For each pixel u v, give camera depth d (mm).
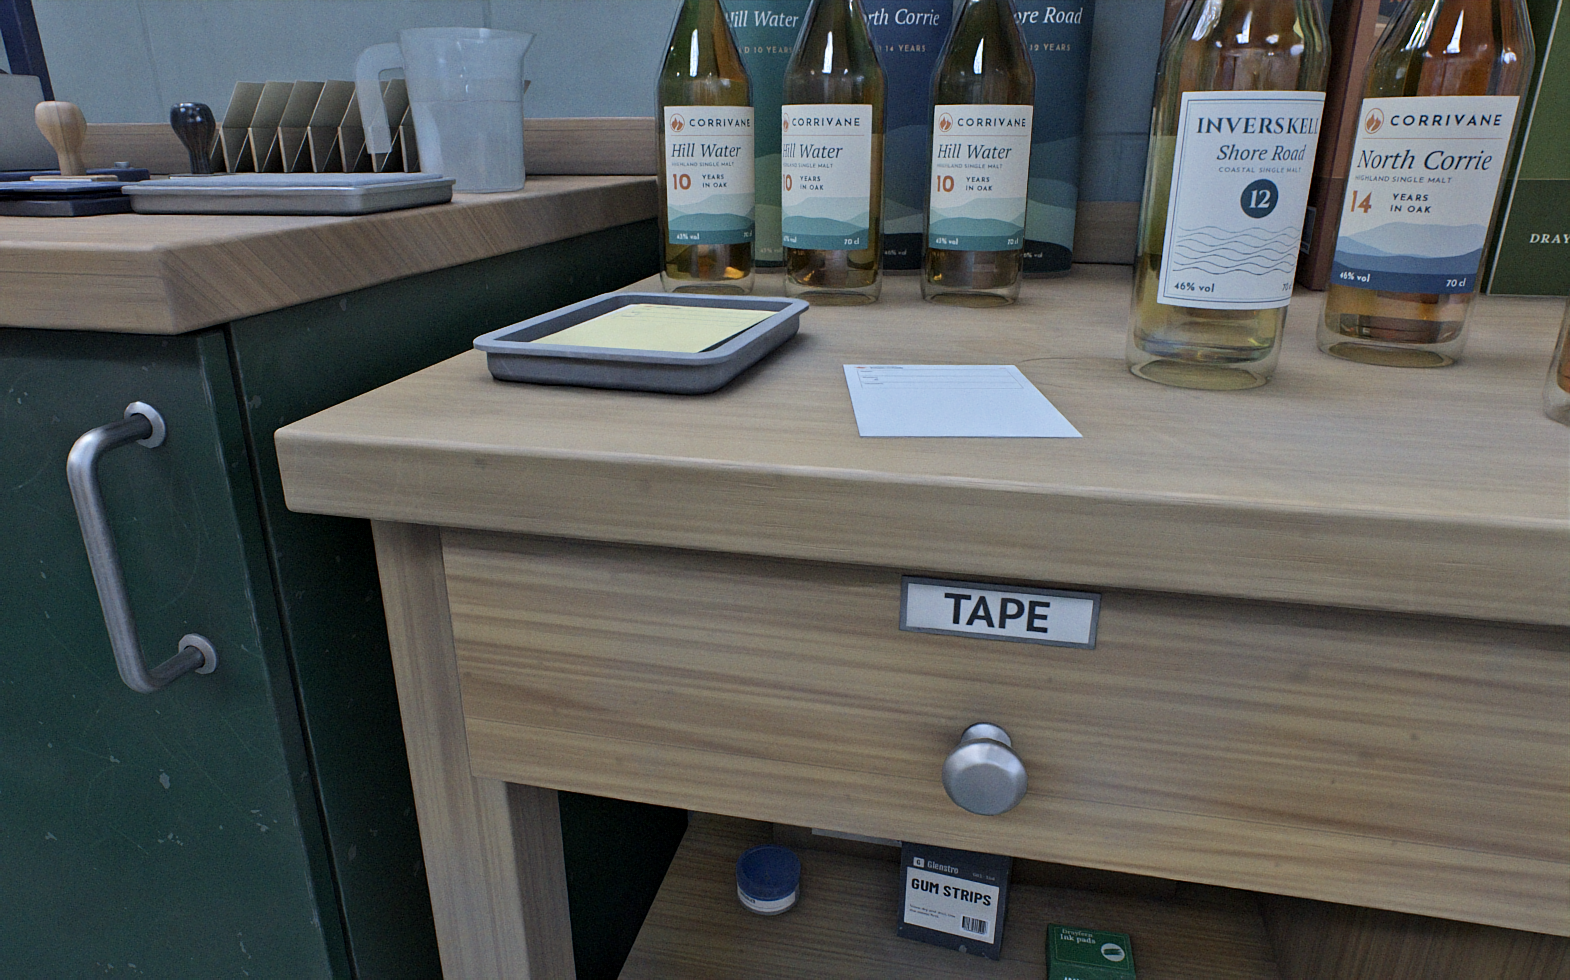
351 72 1113
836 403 467
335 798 572
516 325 541
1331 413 450
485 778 527
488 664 475
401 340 605
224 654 513
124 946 617
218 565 493
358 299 560
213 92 1160
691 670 450
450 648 502
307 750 550
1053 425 429
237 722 527
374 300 575
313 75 1125
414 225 592
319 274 511
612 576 442
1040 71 808
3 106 872
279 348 500
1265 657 387
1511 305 738
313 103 947
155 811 567
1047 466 379
